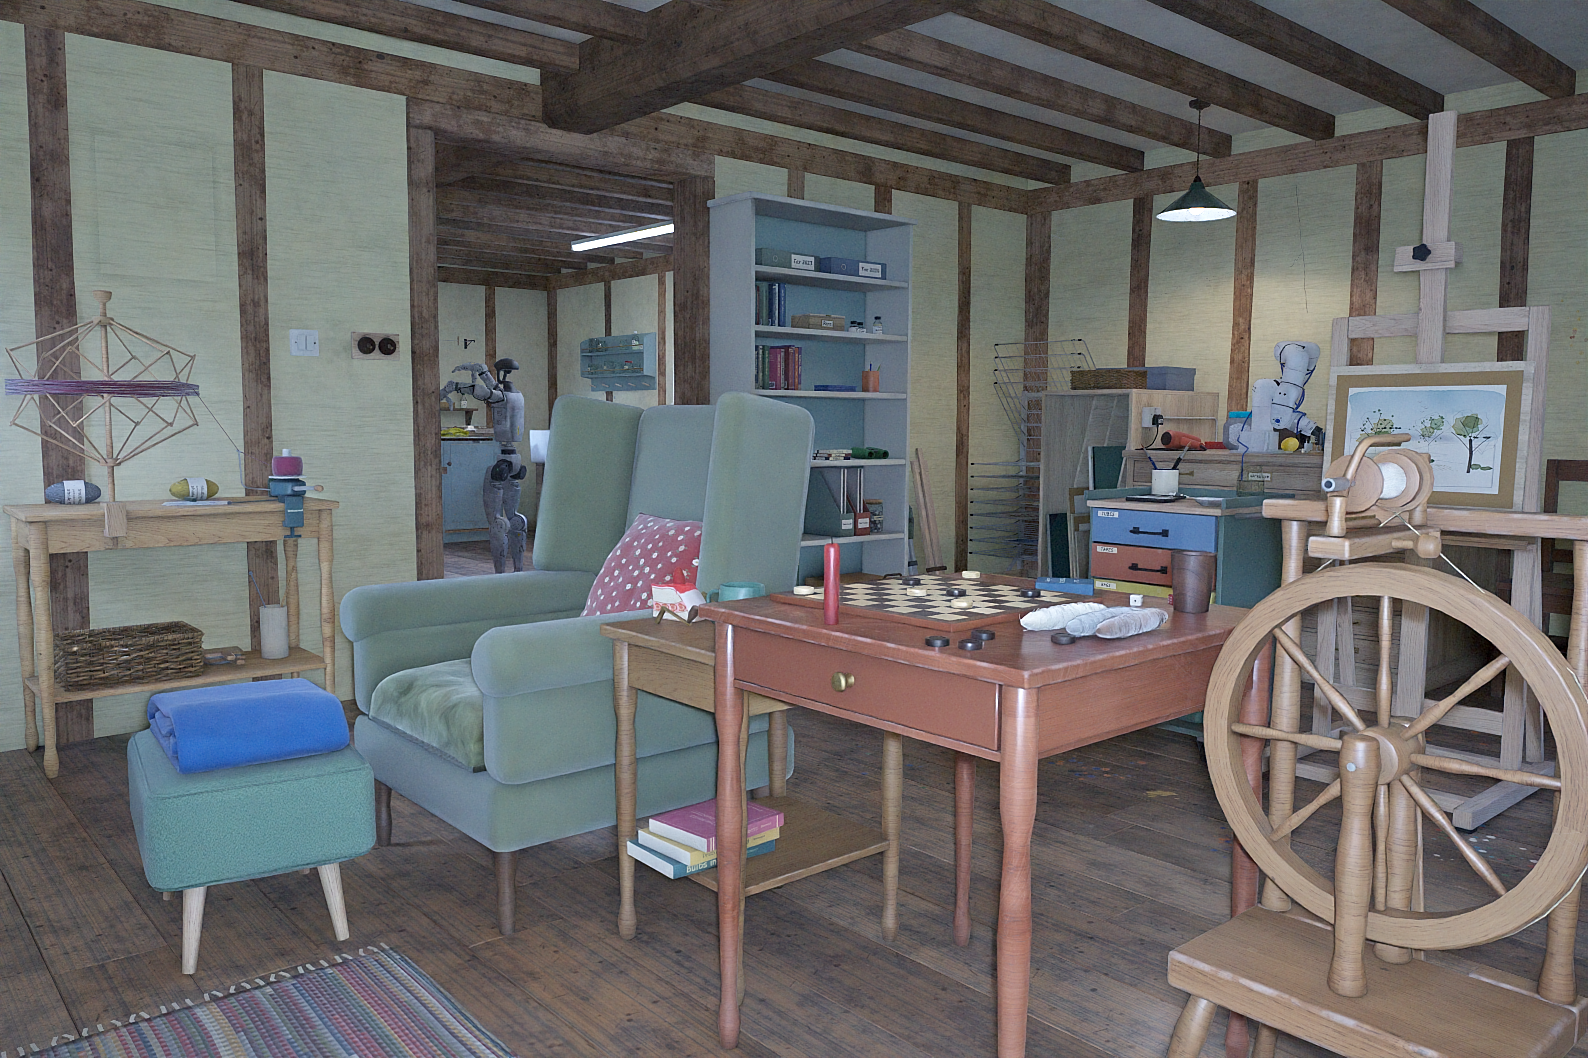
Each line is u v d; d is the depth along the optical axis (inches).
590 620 87.55
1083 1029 74.04
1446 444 121.41
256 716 82.63
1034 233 244.80
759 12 132.82
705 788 95.86
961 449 237.65
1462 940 49.93
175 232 140.78
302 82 149.03
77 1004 76.06
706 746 95.96
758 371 194.42
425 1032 72.36
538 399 400.73
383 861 101.26
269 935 86.57
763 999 77.62
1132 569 133.61
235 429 146.99
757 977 80.69
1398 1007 50.57
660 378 351.19
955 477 237.50
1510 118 176.79
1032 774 52.74
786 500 98.99
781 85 182.12
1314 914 60.17
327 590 140.88
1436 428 122.15
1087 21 150.17
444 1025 73.22
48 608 122.07
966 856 84.76
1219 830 110.40
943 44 159.86
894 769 84.60
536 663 82.85
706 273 192.24
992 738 53.87
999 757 53.82
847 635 59.65
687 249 192.62
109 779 123.37
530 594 111.65
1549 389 175.34
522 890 95.57
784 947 85.36
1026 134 200.76
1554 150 172.96
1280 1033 73.61
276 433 150.28
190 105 140.76
